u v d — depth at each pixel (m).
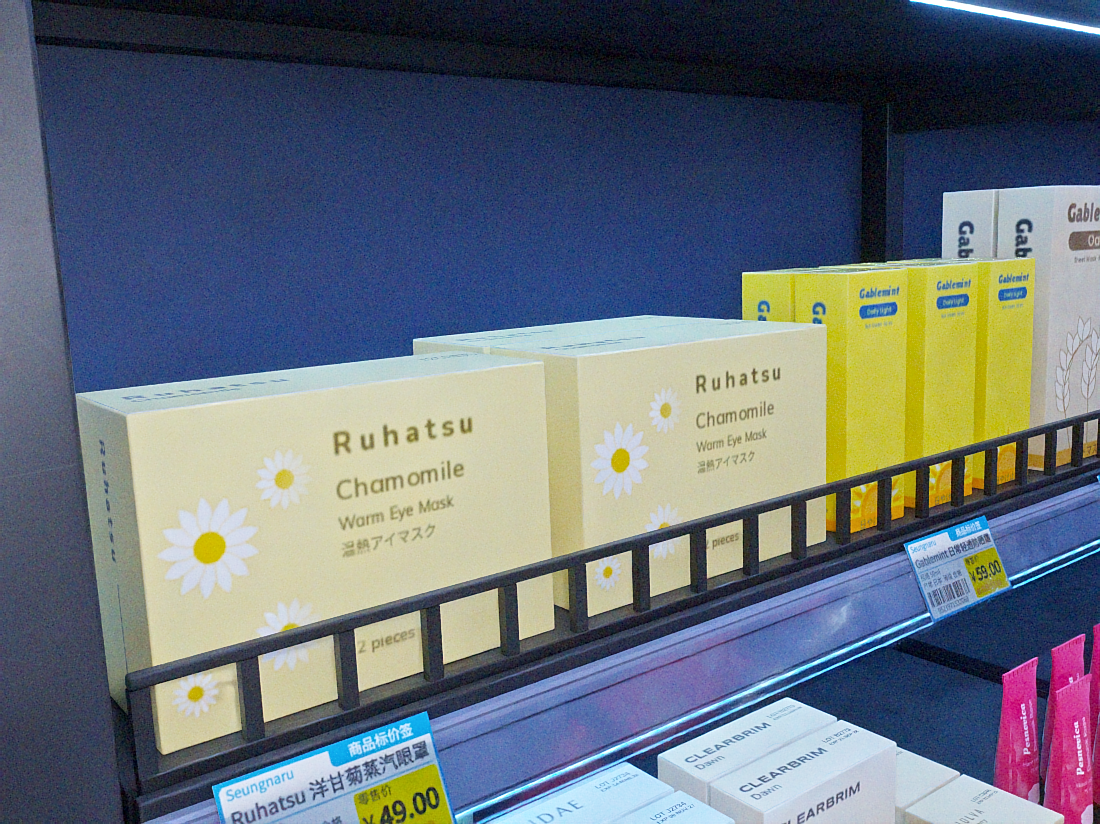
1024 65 0.929
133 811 0.298
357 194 0.738
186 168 0.664
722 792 0.520
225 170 0.679
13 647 0.259
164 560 0.310
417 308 0.777
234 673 0.327
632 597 0.430
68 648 0.267
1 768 0.260
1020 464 0.575
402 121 0.753
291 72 0.699
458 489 0.371
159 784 0.296
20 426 0.255
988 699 0.998
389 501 0.354
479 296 0.810
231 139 0.679
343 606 0.348
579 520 0.411
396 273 0.763
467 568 0.377
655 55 0.829
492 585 0.360
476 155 0.795
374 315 0.756
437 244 0.782
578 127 0.851
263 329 0.706
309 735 0.323
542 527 0.396
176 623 0.314
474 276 0.805
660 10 0.662
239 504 0.322
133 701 0.289
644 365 0.421
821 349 0.488
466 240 0.797
